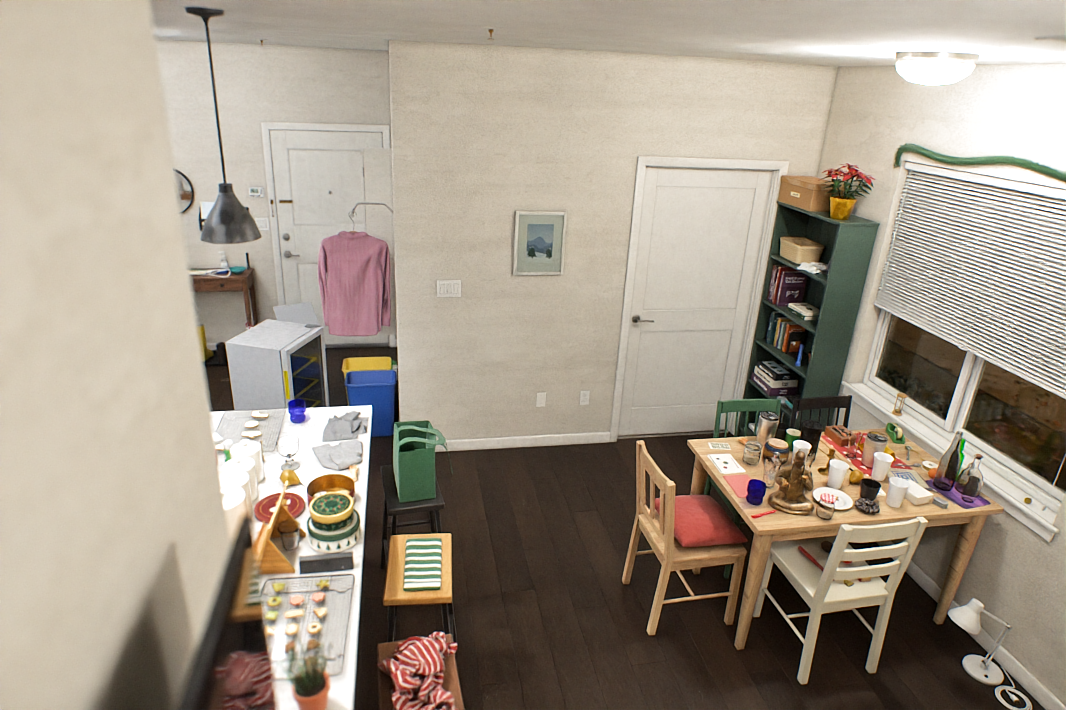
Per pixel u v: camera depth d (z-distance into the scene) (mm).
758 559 3038
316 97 5689
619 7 1657
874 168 4030
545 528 4087
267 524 2546
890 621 3480
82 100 826
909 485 3086
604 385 4920
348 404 5155
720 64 4194
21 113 691
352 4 1888
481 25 2455
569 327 4692
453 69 3923
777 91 4325
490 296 4499
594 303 4658
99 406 852
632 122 4232
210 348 6326
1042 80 2954
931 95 3576
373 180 4641
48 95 745
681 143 4341
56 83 763
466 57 3911
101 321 864
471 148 4113
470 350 4621
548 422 4952
